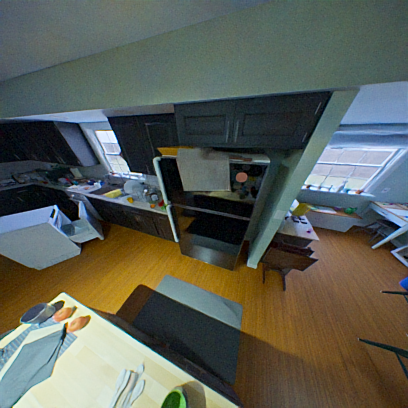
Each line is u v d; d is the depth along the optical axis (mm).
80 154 2033
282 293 1461
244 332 1164
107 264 1775
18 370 482
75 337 578
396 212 1899
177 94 758
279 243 1320
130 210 1866
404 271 1718
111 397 446
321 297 1427
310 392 891
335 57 497
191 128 870
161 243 2137
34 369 489
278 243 1342
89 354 534
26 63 888
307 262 1247
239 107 709
